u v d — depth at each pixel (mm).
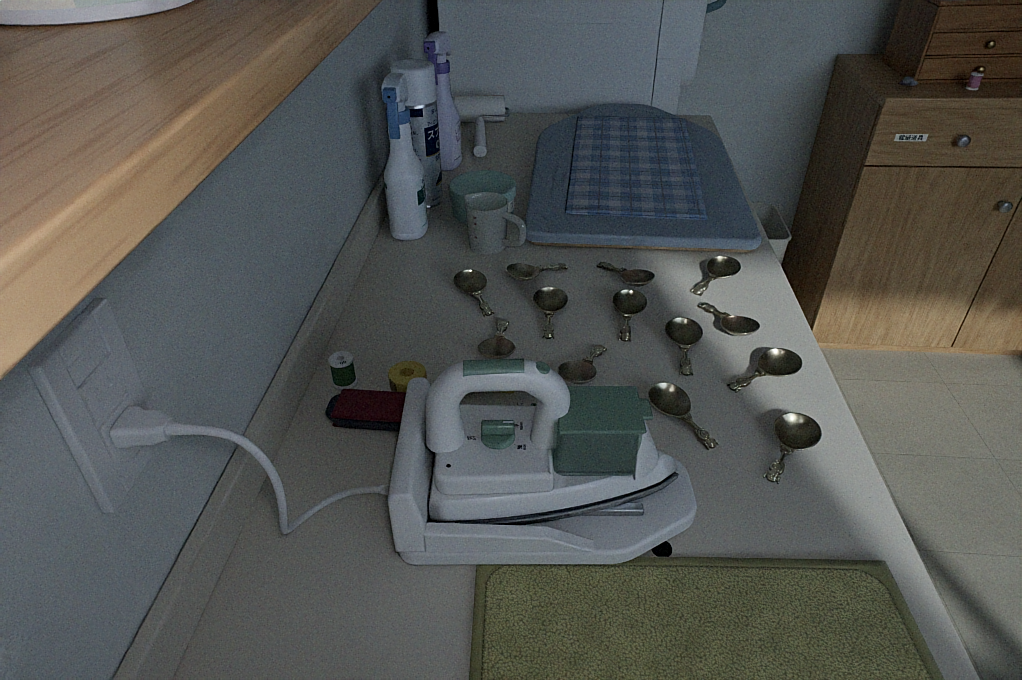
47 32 241
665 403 755
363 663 530
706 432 714
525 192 1188
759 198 2297
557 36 1433
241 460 629
